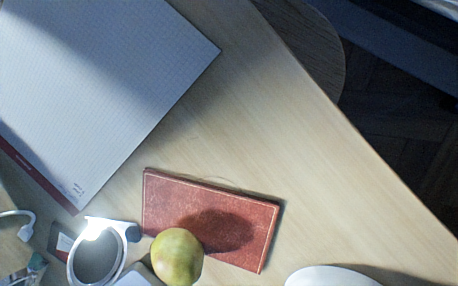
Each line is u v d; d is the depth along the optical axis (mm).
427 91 752
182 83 226
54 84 281
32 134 322
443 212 845
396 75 762
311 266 250
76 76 266
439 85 583
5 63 296
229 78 216
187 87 226
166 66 226
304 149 214
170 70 226
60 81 276
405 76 756
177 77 226
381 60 762
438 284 215
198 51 212
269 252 262
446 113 756
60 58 265
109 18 230
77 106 279
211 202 259
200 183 261
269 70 203
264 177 236
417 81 752
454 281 210
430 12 464
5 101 319
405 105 780
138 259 341
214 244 277
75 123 289
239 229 258
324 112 199
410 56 569
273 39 194
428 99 758
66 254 386
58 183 337
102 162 295
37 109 304
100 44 243
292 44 399
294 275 256
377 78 780
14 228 429
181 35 212
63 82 275
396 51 573
